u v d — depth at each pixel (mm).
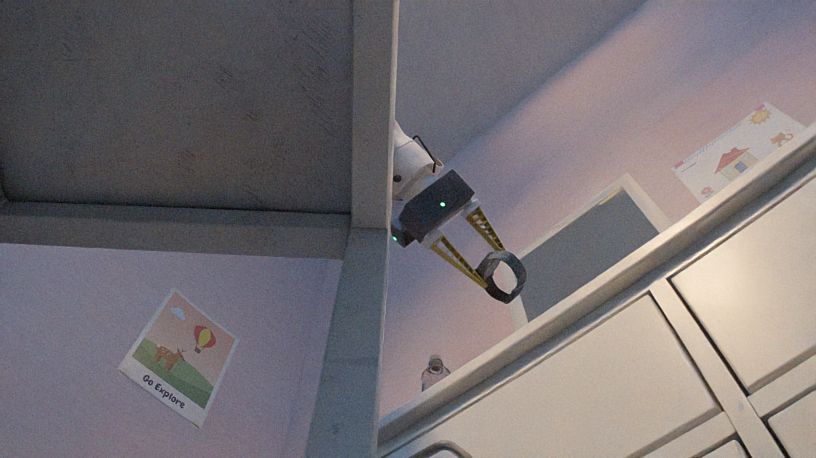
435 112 2465
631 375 453
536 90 2401
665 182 1329
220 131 431
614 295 534
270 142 436
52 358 1312
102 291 1575
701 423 384
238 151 439
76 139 433
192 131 431
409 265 2069
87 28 390
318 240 443
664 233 516
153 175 449
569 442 450
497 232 1766
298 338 2207
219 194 457
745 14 1581
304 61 405
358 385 286
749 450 337
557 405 489
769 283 413
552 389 507
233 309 2005
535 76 2385
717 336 417
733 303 426
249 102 420
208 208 464
